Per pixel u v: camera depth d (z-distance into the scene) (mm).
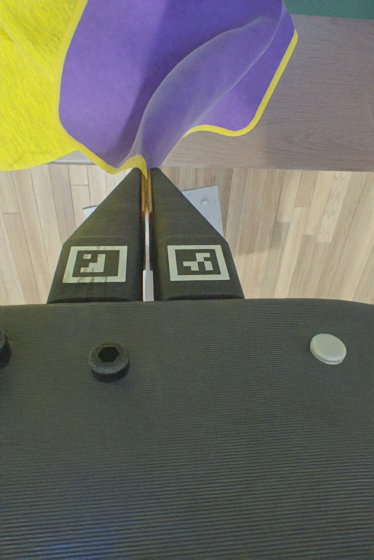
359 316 69
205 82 181
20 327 61
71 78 233
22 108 271
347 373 59
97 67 228
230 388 55
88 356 58
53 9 228
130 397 53
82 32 224
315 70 277
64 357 57
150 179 141
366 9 255
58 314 64
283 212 1318
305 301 71
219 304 68
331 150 314
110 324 63
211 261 88
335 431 51
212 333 63
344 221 1360
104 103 240
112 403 52
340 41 268
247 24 218
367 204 1327
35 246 1312
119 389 54
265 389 55
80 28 223
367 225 1378
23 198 1208
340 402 54
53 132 283
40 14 226
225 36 197
